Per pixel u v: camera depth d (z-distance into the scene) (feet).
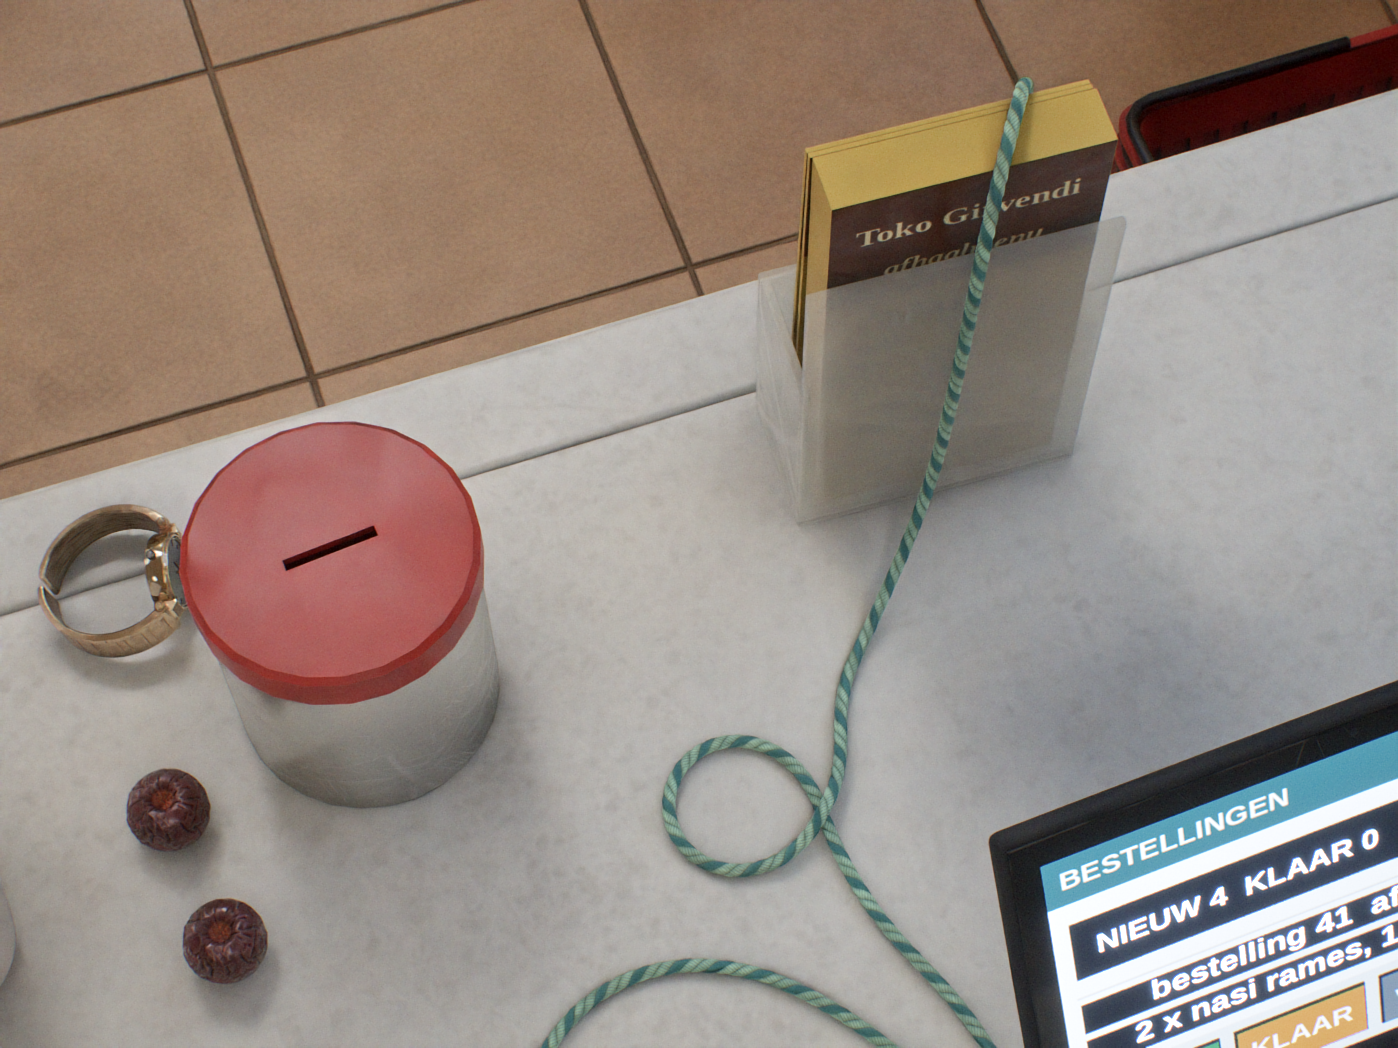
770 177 7.424
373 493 3.189
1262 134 3.894
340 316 7.238
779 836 3.423
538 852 3.416
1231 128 6.527
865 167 3.029
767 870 3.387
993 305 3.244
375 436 3.223
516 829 3.430
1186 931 3.007
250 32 7.655
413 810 3.443
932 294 3.225
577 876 3.401
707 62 7.597
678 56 7.607
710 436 3.682
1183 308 3.765
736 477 3.653
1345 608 3.558
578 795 3.450
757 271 7.289
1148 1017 3.060
